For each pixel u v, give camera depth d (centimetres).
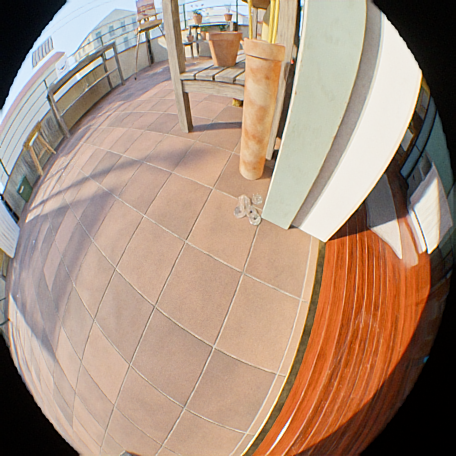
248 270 43.8
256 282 42.1
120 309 38.3
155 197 56.5
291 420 21.5
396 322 24.6
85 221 53.1
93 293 39.7
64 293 37.7
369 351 25.1
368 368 21.7
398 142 11.7
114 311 37.8
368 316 31.6
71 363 24.6
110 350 31.8
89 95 138.8
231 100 91.4
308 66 15.1
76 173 70.9
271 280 42.1
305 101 19.9
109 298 39.5
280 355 32.5
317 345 32.0
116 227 51.2
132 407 23.5
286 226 47.7
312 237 47.2
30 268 39.0
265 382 29.4
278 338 34.8
